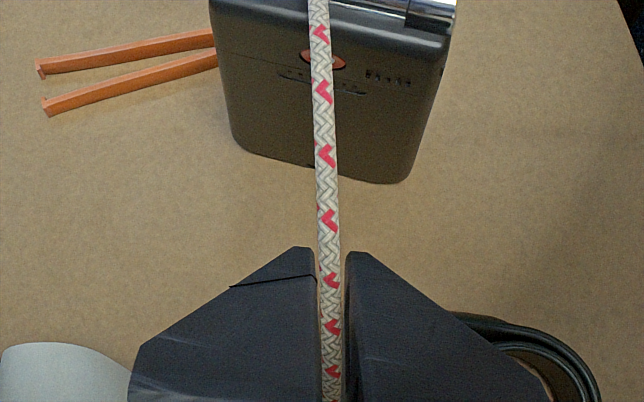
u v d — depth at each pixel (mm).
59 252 303
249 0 221
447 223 294
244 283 177
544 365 262
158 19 330
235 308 166
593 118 302
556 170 297
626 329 276
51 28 333
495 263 288
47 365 241
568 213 291
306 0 220
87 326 293
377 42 215
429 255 291
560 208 292
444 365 149
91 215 306
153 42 317
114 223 305
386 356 151
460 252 290
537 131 303
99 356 251
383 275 184
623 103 303
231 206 303
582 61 310
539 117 304
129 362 287
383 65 222
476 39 317
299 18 218
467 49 316
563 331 278
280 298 171
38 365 241
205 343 152
